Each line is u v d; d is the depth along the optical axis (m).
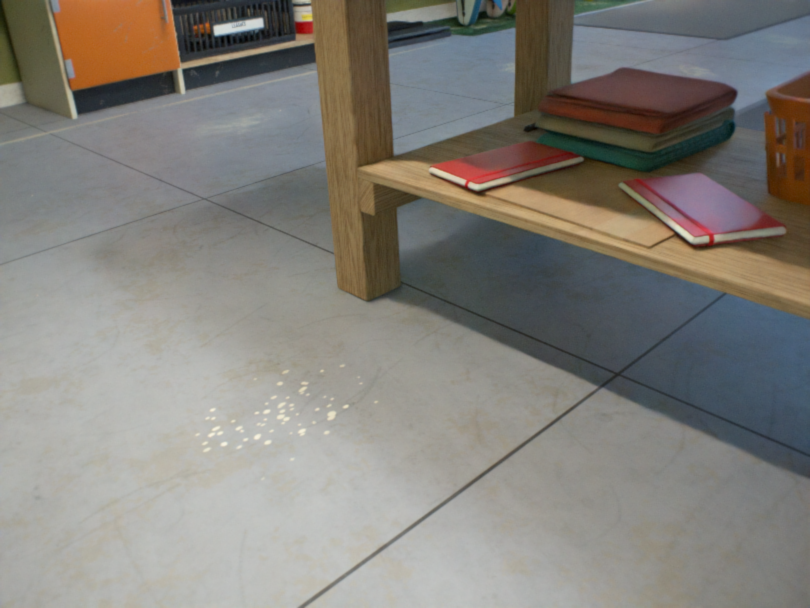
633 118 1.218
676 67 3.141
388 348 1.281
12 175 2.252
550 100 1.333
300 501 0.964
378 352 1.271
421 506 0.946
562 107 1.307
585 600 0.807
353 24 1.207
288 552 0.888
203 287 1.518
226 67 3.269
